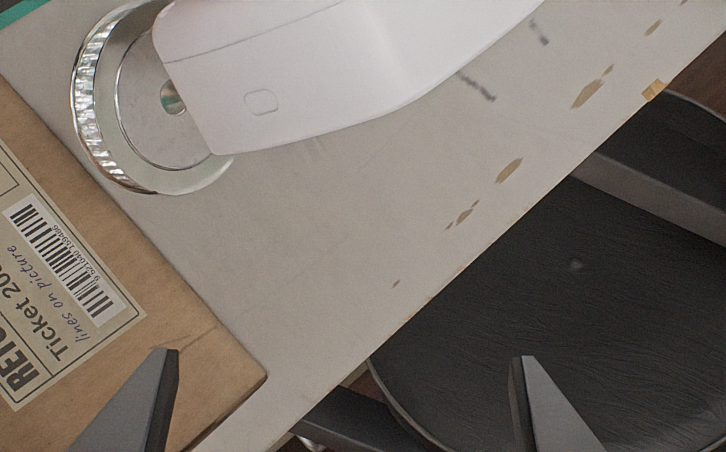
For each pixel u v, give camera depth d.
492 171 0.512
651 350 1.228
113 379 0.636
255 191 0.605
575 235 1.299
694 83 1.367
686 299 1.245
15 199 0.653
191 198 0.638
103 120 0.521
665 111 1.342
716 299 1.240
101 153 0.535
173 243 0.666
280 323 0.645
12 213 0.649
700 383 1.206
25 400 0.614
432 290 0.567
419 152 0.530
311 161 0.572
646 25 0.438
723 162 0.943
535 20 0.464
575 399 1.220
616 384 1.219
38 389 0.619
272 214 0.606
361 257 0.584
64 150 0.676
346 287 0.601
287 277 0.623
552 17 0.459
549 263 1.291
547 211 1.315
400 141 0.534
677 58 0.438
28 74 0.668
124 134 0.527
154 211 0.662
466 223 0.534
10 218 0.648
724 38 1.321
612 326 1.247
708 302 1.240
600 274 1.276
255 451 0.717
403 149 0.535
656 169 0.916
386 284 0.583
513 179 0.507
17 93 0.679
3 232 0.643
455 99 0.505
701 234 0.944
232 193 0.616
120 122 0.525
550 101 0.478
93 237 0.662
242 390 0.661
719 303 1.238
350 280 0.596
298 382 0.661
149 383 0.252
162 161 0.539
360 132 0.545
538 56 0.471
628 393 1.213
